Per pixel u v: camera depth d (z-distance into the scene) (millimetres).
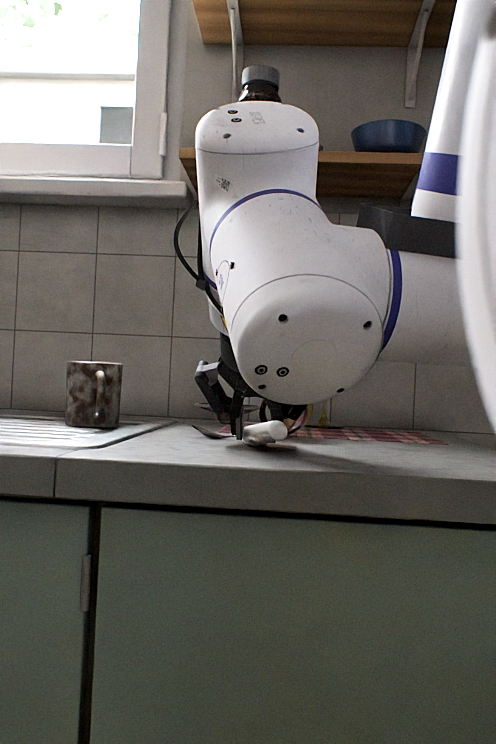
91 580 620
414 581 581
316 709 585
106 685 598
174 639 594
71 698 600
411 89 1181
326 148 1213
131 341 1223
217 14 1126
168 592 595
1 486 588
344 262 438
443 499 563
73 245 1233
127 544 598
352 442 869
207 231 530
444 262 469
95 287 1229
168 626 595
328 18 1122
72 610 601
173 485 578
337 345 422
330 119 1213
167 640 595
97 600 599
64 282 1233
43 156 1271
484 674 576
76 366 920
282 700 587
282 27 1158
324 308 400
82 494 583
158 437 811
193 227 1219
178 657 594
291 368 428
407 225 456
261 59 1223
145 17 1261
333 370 436
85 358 1229
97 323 1228
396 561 582
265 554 590
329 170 1062
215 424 1087
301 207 479
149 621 596
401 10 1088
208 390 709
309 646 586
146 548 597
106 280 1228
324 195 1204
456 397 1184
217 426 1043
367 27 1145
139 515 598
